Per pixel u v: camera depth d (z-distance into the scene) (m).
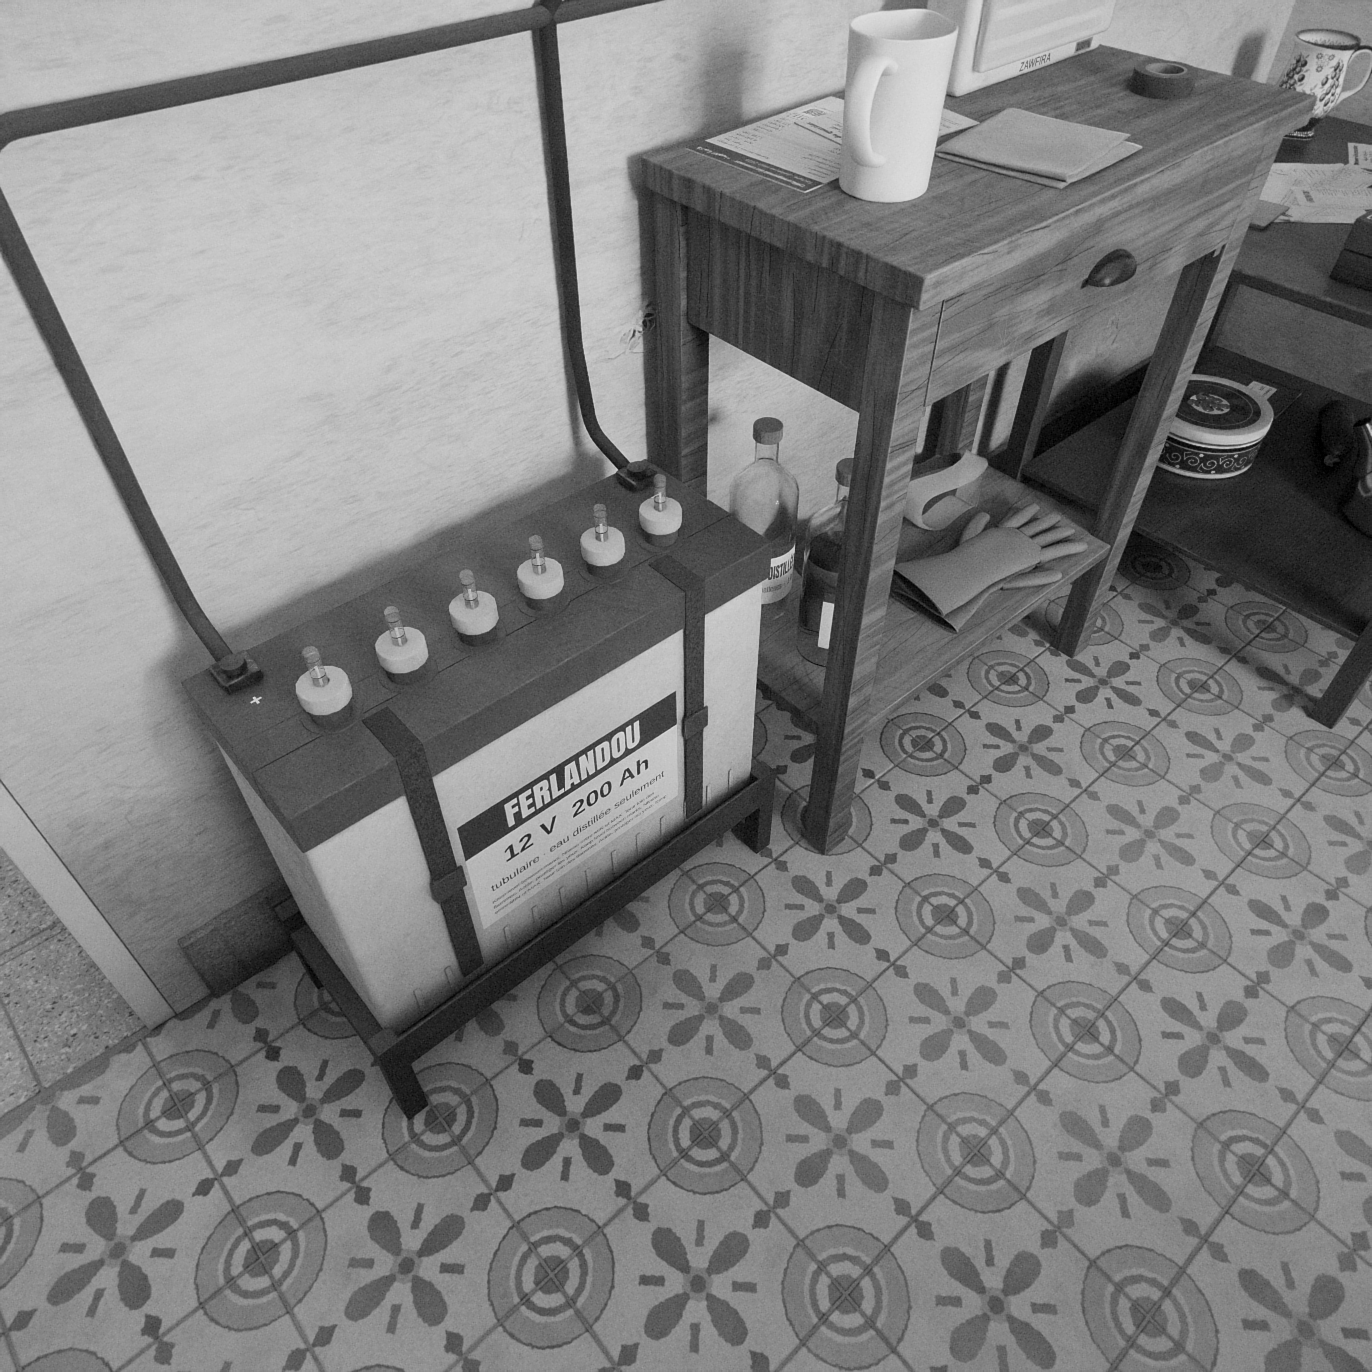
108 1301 1.004
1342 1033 1.195
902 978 1.239
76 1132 1.113
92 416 0.770
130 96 0.681
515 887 1.047
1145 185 0.937
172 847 1.066
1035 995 1.225
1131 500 1.407
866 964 1.251
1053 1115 1.127
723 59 0.997
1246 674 1.599
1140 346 1.995
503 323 0.990
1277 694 1.570
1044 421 1.881
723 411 1.275
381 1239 1.040
